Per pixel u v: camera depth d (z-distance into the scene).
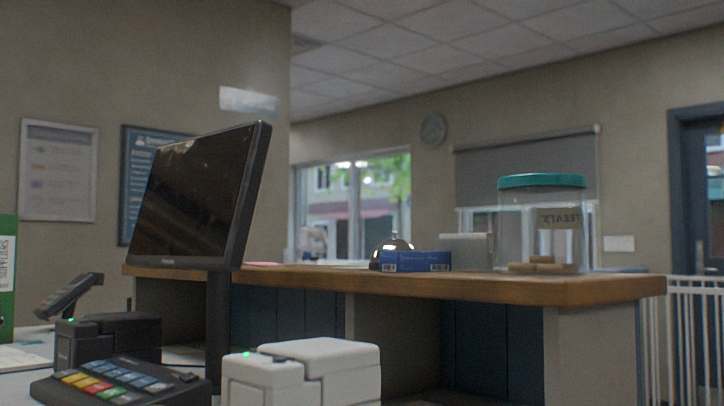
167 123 3.340
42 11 2.927
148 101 3.271
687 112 4.318
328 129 7.114
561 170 4.976
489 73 5.454
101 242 3.062
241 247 0.884
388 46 4.751
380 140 6.497
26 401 0.938
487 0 3.875
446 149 5.856
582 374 0.716
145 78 3.266
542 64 5.165
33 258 2.844
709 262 4.304
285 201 3.865
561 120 5.019
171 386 0.839
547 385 0.690
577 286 0.677
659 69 4.485
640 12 4.056
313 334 1.300
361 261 6.778
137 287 1.463
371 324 0.945
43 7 2.931
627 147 4.620
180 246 0.971
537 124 5.175
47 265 2.884
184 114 3.413
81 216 2.991
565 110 4.999
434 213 5.917
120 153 3.152
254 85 3.748
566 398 0.687
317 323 1.293
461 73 5.458
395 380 0.975
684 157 4.414
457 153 5.744
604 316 0.762
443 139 5.889
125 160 3.153
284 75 3.911
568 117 4.977
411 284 0.816
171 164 1.085
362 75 5.535
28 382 1.073
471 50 4.835
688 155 4.441
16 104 2.828
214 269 0.898
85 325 1.084
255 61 3.762
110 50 3.144
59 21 2.978
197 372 1.169
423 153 6.059
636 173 4.561
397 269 0.868
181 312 1.538
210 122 3.524
